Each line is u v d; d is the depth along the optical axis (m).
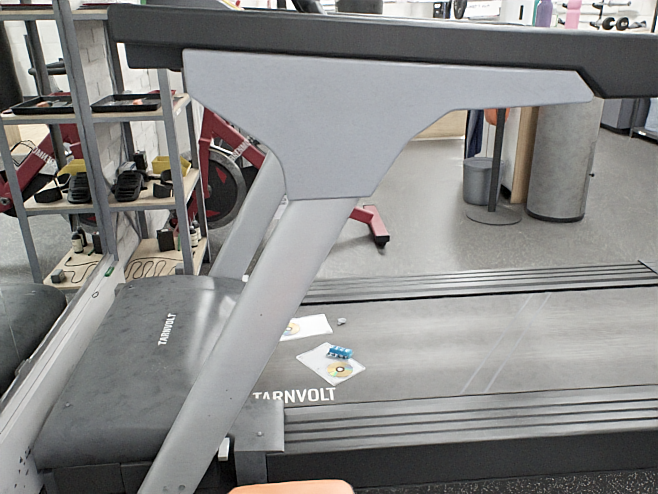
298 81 1.013
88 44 2.297
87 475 1.428
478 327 1.921
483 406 1.521
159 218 3.350
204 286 2.051
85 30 2.263
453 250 3.021
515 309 2.027
